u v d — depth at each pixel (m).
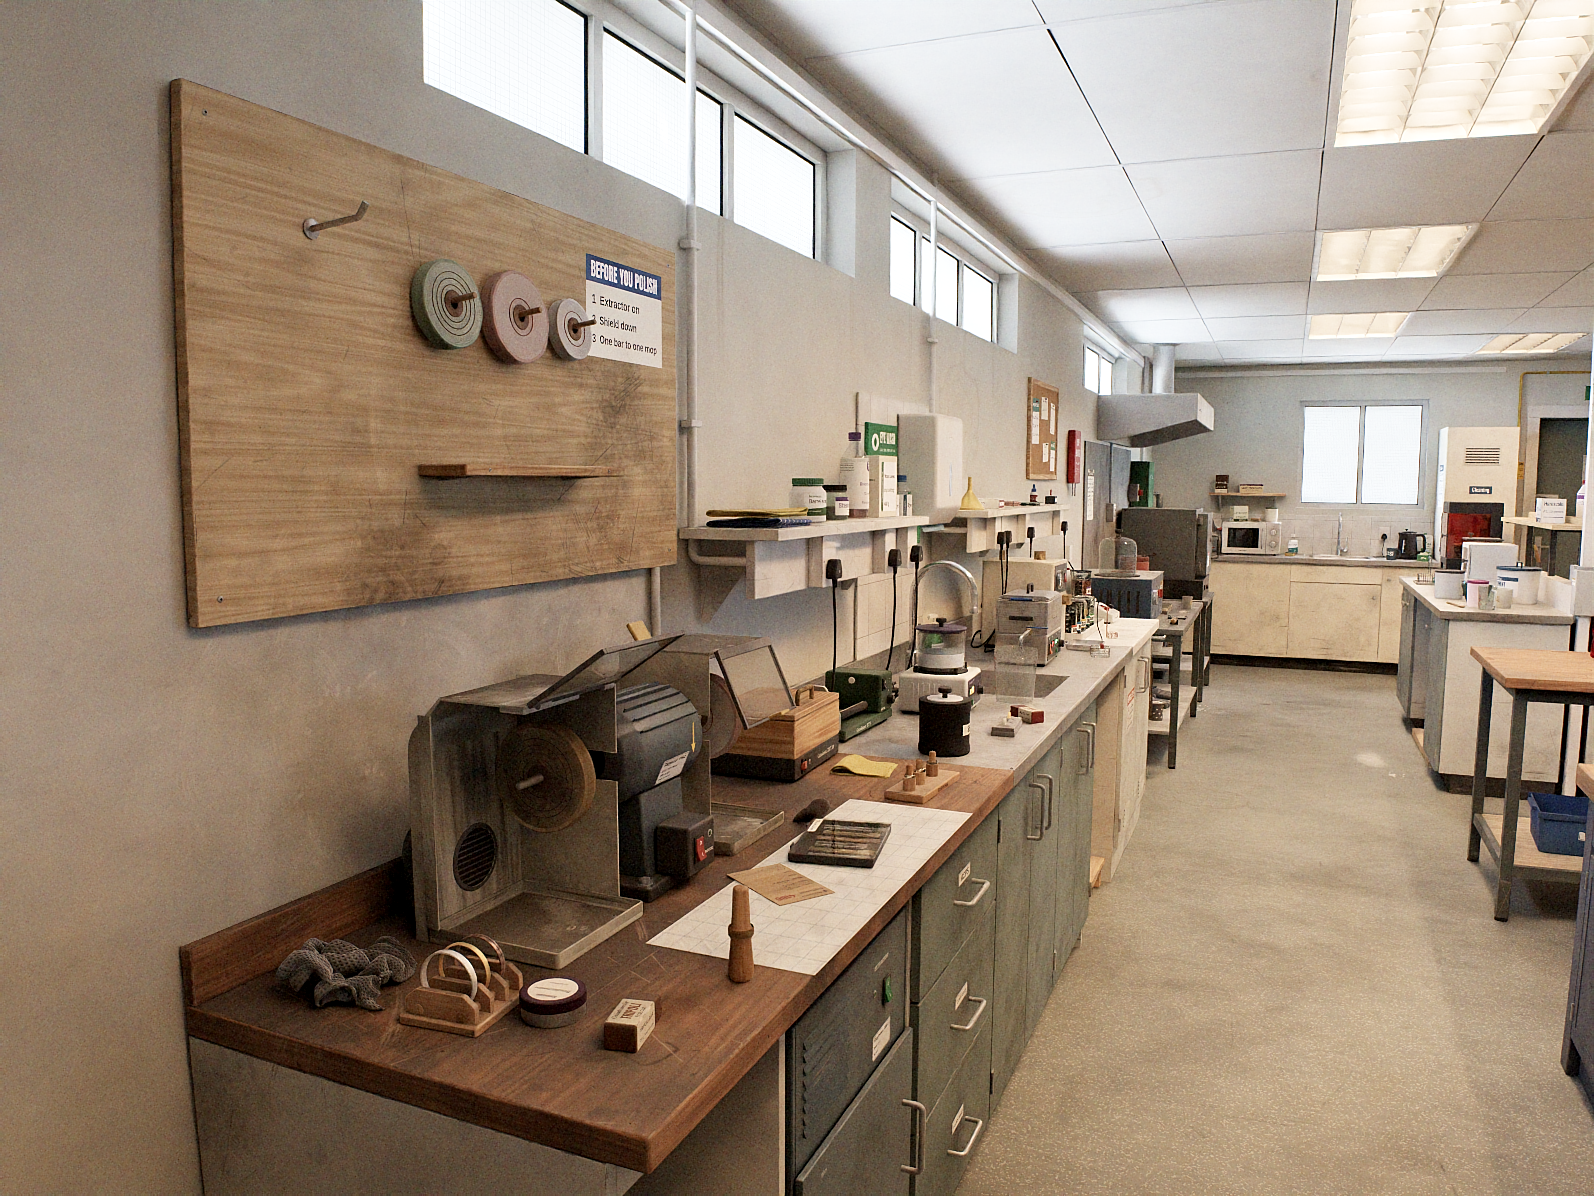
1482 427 8.356
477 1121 1.092
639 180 2.070
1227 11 2.347
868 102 2.977
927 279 4.049
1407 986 3.303
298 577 1.365
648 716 1.625
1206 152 3.383
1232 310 6.491
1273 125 3.101
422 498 1.559
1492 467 8.355
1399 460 9.197
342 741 1.471
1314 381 9.303
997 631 3.687
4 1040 1.065
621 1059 1.155
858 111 3.040
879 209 3.251
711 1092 1.123
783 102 2.680
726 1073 1.153
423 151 1.553
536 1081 1.109
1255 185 3.744
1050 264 5.201
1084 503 6.633
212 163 1.219
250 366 1.284
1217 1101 2.695
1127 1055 2.928
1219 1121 2.607
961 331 4.095
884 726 2.762
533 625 1.843
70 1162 1.130
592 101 2.075
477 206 1.632
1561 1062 2.807
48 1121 1.108
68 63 1.079
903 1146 1.855
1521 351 8.157
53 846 1.110
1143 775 4.929
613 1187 1.048
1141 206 4.073
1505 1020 3.068
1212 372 9.595
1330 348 8.207
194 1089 1.264
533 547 1.797
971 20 2.426
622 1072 1.129
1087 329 6.662
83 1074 1.144
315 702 1.426
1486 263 4.937
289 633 1.383
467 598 1.690
